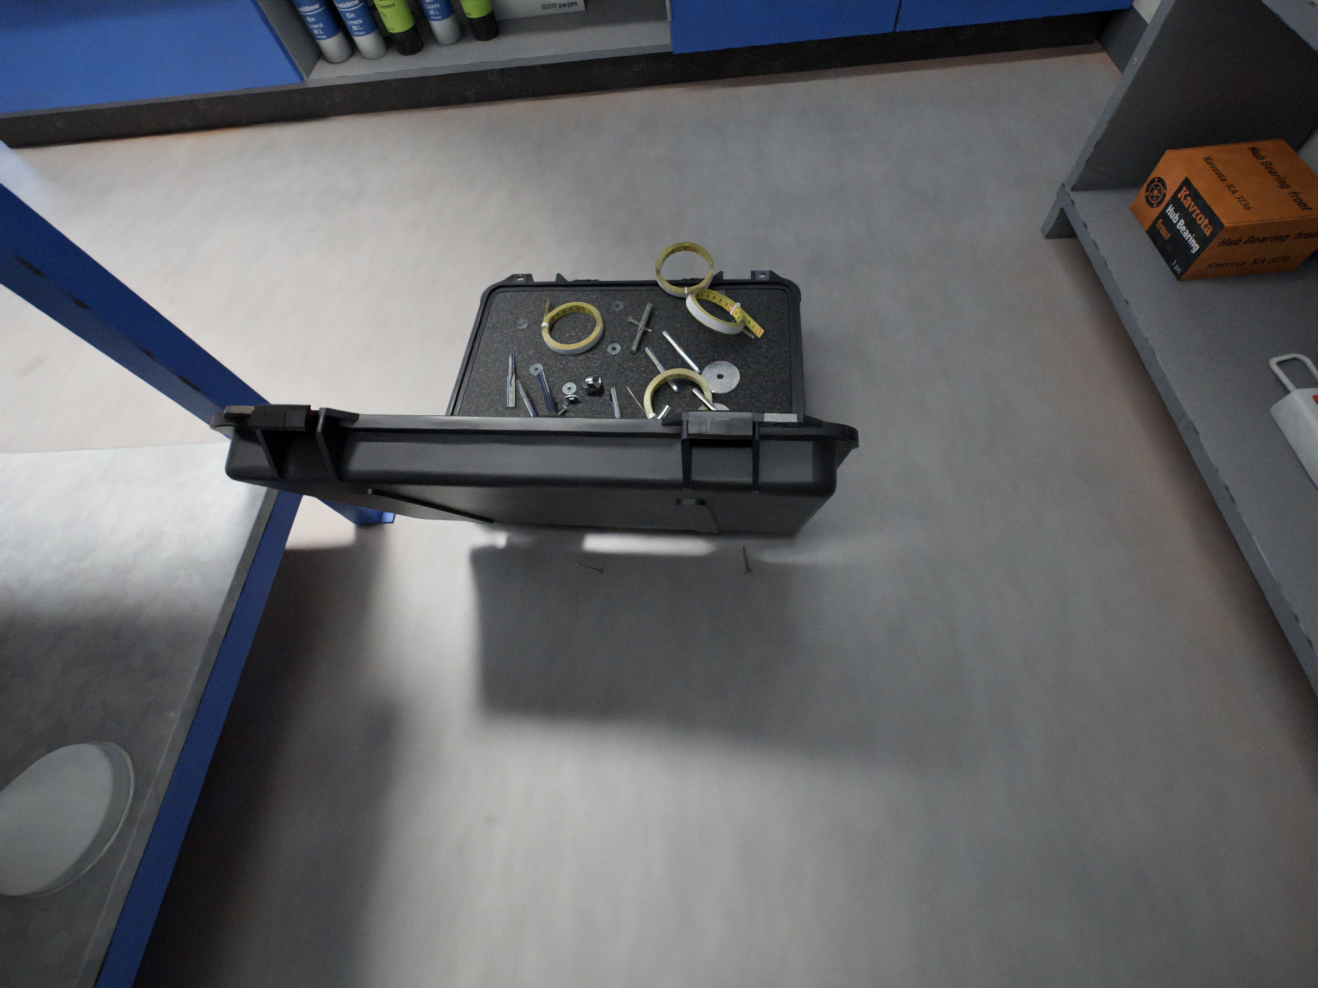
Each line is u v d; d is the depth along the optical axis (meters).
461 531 0.850
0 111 1.394
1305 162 0.882
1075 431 0.842
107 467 0.701
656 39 1.305
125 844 0.496
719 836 0.636
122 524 0.659
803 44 1.323
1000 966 0.564
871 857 0.615
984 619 0.724
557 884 0.628
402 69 1.340
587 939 0.602
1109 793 0.625
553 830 0.653
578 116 1.365
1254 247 0.791
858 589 0.757
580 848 0.642
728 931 0.595
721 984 0.575
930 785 0.643
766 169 1.205
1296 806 0.605
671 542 0.813
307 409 0.405
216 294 1.163
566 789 0.672
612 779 0.673
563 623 0.769
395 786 0.690
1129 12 1.225
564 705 0.718
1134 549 0.751
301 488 0.476
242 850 0.671
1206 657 0.681
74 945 0.463
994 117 1.223
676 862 0.628
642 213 1.170
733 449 0.402
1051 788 0.631
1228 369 0.761
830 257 1.062
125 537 0.650
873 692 0.694
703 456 0.403
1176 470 0.799
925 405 0.887
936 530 0.787
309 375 1.031
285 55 1.292
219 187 1.351
